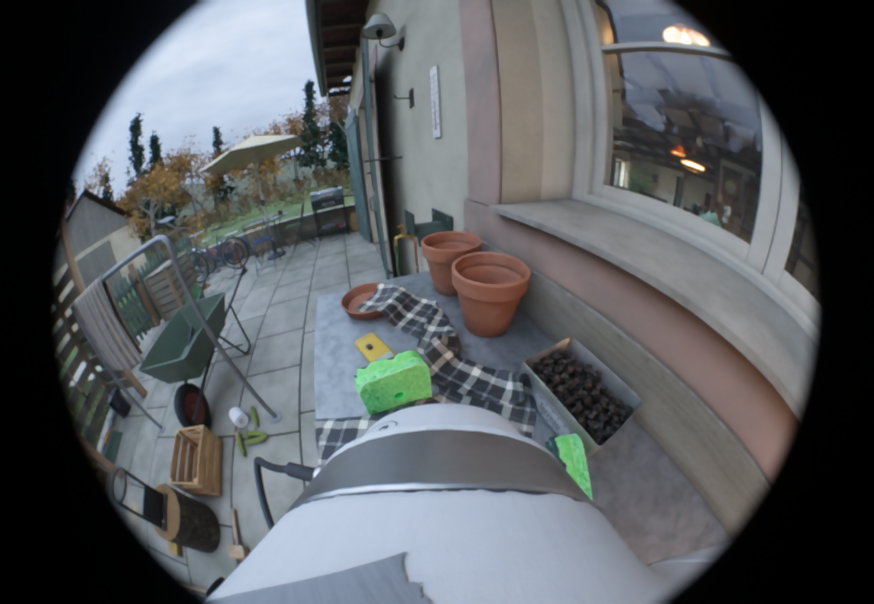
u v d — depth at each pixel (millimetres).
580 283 367
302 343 1725
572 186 590
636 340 271
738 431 80
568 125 474
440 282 600
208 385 1235
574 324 390
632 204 440
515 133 449
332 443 277
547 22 263
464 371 403
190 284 2364
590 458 238
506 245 551
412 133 942
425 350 409
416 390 323
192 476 588
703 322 160
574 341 368
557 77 381
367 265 2935
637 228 369
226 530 417
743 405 84
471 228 688
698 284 184
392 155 1375
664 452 197
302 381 1390
